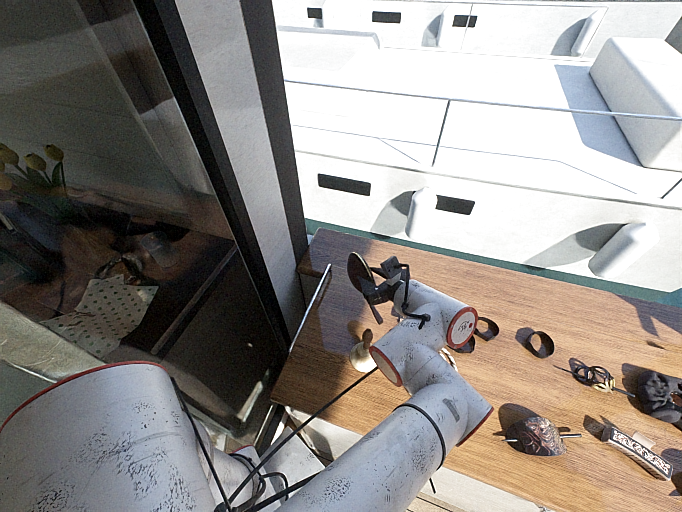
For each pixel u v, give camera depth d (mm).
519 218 2776
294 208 947
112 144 884
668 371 759
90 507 186
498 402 713
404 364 461
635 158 2743
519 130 3135
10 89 855
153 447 223
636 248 2403
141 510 192
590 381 724
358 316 870
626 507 591
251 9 553
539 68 4323
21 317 383
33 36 699
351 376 757
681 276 2813
